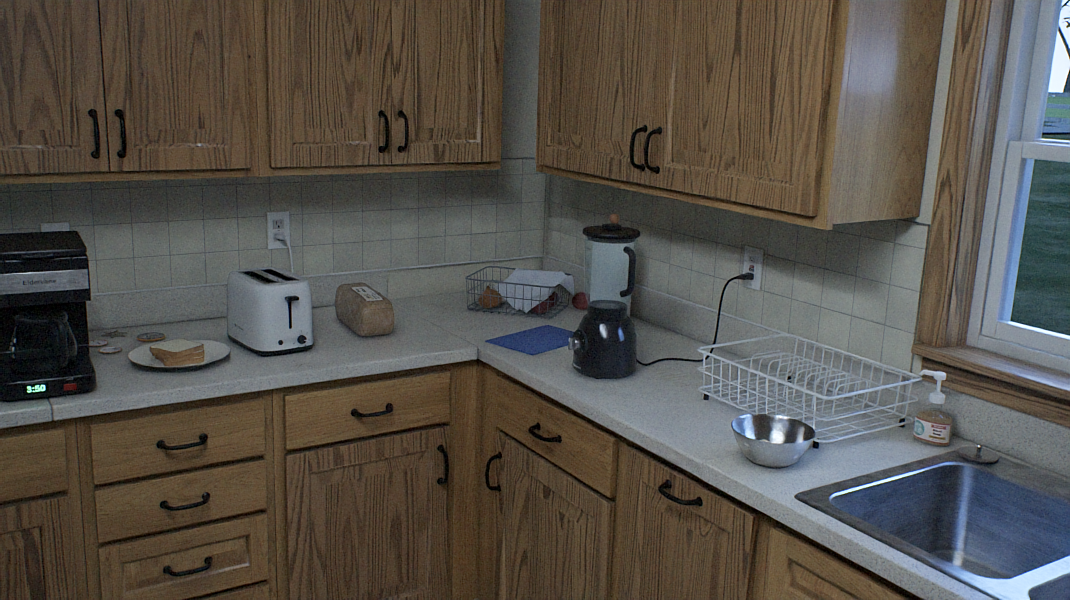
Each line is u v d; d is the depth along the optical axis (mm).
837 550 1786
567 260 3551
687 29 2444
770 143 2249
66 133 2457
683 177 2506
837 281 2531
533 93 3501
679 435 2219
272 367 2599
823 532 1810
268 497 2640
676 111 2513
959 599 1583
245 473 2570
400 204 3313
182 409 2469
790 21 2167
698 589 2148
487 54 3010
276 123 2718
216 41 2599
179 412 2447
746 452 2060
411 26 2868
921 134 2261
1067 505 1938
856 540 1755
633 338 2598
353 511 2762
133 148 2541
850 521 1818
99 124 2488
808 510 1866
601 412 2363
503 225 3541
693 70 2440
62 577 2383
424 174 3336
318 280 3205
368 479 2766
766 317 2752
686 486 2147
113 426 2370
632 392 2497
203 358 2607
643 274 3193
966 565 2083
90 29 2433
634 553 2330
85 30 2428
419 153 2961
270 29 2657
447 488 2910
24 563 2333
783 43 2189
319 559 2742
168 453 2453
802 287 2632
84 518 2401
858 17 2077
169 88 2557
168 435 2444
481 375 2911
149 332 2880
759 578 2013
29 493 2303
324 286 3220
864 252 2452
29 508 2311
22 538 2322
